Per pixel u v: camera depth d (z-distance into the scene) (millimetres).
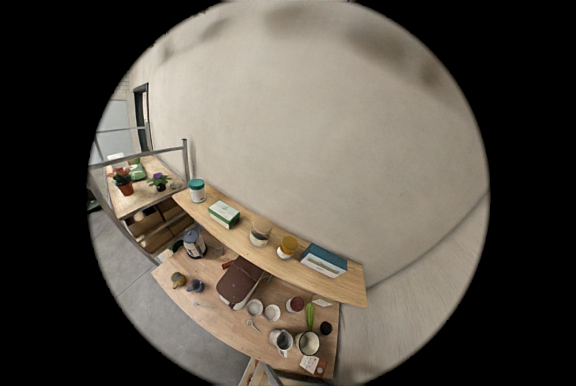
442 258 259
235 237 442
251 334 423
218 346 580
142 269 755
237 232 466
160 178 545
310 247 419
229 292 415
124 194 357
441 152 203
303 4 130
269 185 497
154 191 514
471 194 178
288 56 247
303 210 493
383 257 454
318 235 527
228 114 409
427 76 132
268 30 206
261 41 233
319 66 241
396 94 202
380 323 349
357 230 444
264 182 499
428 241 328
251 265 569
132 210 347
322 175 400
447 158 198
